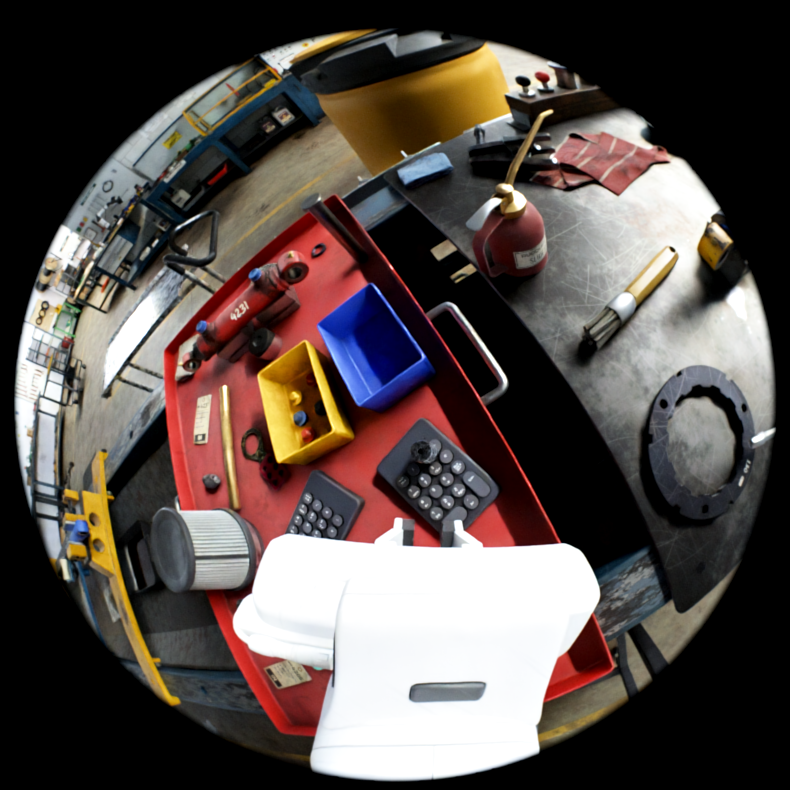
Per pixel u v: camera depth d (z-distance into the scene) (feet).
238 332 1.912
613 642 2.996
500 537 1.230
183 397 2.270
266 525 1.671
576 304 1.299
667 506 0.953
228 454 1.820
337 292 1.869
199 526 1.344
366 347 1.670
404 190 1.872
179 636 2.385
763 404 0.787
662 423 1.005
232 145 10.204
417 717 0.227
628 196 1.275
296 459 1.522
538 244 1.233
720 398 0.925
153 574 2.753
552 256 1.391
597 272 1.285
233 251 8.526
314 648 0.434
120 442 2.713
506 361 1.914
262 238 8.035
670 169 1.163
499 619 0.234
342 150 8.026
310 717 1.258
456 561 0.621
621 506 2.697
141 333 3.615
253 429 1.838
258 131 9.717
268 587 0.513
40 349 15.673
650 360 1.112
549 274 1.379
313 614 0.469
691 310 1.050
